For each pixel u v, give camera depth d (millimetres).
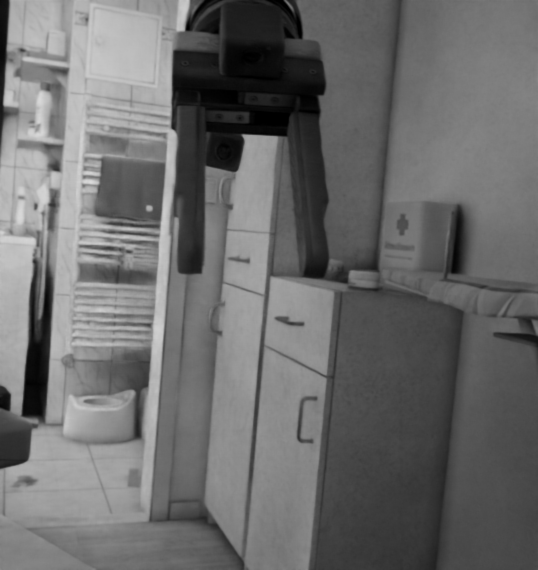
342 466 1555
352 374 1542
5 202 3920
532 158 1439
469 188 1630
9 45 3852
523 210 1455
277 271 1921
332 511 1557
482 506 1522
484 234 1569
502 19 1554
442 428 1633
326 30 1903
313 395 1580
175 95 382
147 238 3249
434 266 1603
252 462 1950
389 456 1592
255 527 1873
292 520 1649
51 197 3596
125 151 3286
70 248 3245
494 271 1530
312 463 1564
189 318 2305
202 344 2328
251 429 1946
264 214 1949
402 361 1580
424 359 1599
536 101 1438
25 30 3871
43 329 3928
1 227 3802
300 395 1647
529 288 989
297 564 1608
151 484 2299
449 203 1599
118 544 2126
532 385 1401
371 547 1599
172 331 2274
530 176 1441
